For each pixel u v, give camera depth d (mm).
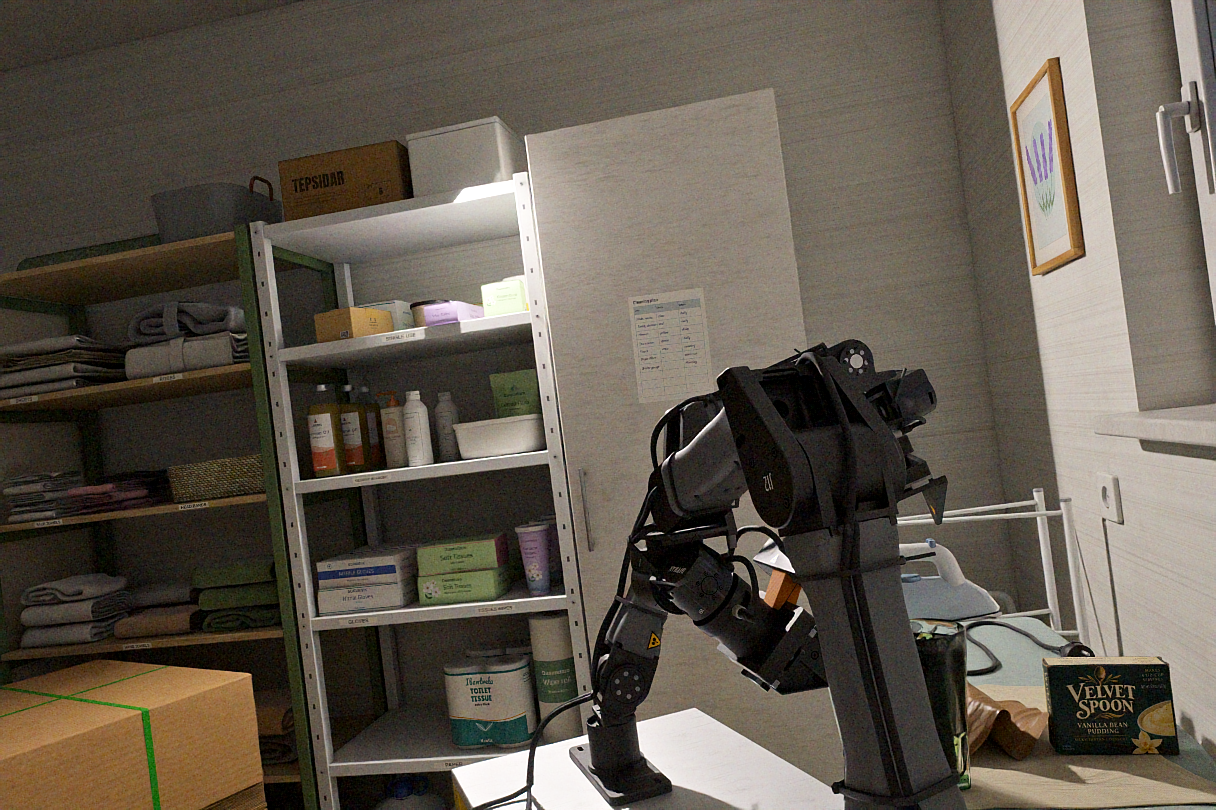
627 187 2020
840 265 2418
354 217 2175
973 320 2355
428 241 2491
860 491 581
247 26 2750
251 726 1887
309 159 2256
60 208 2883
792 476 564
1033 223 1757
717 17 2475
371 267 2679
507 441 2141
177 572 2815
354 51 2683
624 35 2525
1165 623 1390
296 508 2210
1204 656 1266
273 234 2217
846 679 562
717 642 1992
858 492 581
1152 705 876
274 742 2345
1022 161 1775
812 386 654
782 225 1955
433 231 2382
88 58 2858
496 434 2144
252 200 2408
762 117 1961
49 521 2350
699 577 802
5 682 2389
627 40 2524
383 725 2467
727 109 1975
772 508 592
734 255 1976
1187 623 1309
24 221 2910
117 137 2841
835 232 2420
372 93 2673
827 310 2426
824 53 2421
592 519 2043
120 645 2313
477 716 2175
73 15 2630
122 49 2834
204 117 2781
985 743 956
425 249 2587
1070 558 1624
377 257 2612
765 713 1973
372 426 2489
